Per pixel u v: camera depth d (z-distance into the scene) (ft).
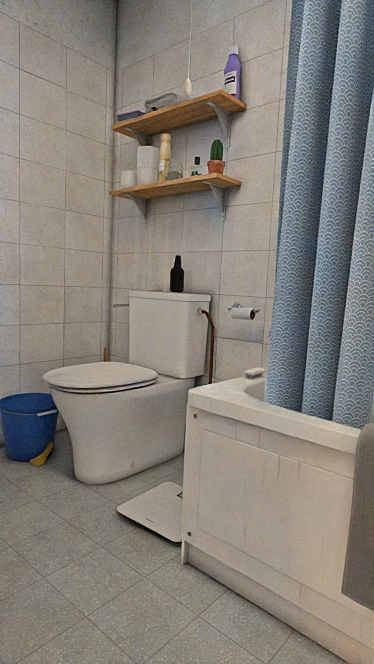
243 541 3.616
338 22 3.535
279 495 3.357
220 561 3.923
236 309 5.897
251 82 5.892
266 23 5.692
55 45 6.835
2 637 3.242
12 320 6.799
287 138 3.757
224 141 6.245
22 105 6.541
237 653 3.195
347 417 3.287
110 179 7.925
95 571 4.016
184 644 3.252
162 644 3.243
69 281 7.506
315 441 3.099
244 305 6.173
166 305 6.327
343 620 3.077
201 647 3.232
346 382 3.244
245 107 5.950
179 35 6.712
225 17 6.126
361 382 3.275
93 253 7.822
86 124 7.416
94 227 7.775
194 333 6.288
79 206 7.490
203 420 3.852
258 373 4.616
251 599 3.714
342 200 3.286
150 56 7.146
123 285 7.938
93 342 8.046
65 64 7.000
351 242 3.447
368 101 3.379
